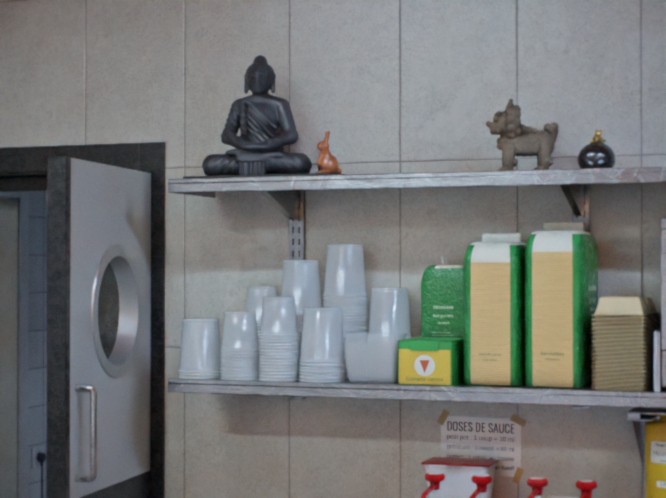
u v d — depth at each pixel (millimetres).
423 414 3724
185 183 3638
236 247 3913
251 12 3908
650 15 3540
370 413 3774
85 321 3534
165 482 3976
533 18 3640
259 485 3879
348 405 3795
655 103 3532
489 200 3672
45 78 4127
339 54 3819
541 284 3352
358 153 3796
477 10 3691
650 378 3322
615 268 3560
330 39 3828
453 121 3708
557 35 3618
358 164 3796
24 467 5550
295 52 3862
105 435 3659
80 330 3503
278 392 3541
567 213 3603
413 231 3741
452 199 3706
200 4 3961
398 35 3763
